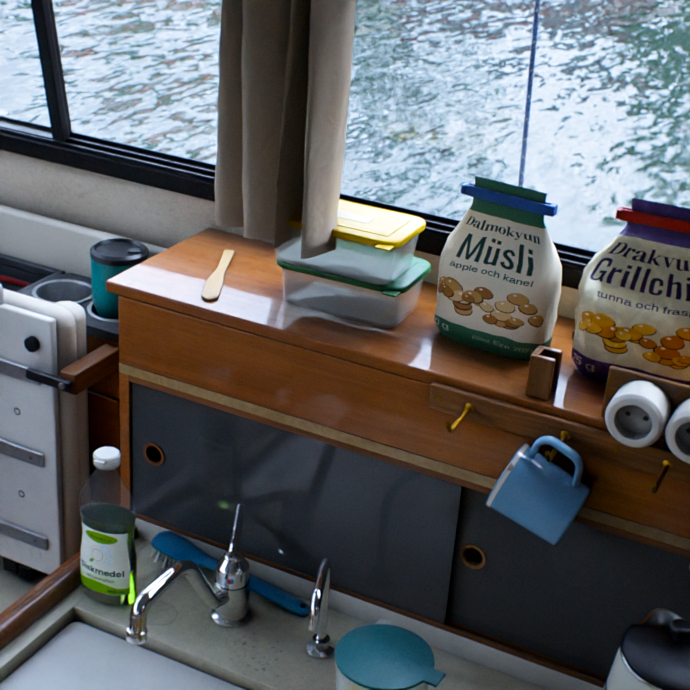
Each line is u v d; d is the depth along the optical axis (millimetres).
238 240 1765
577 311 1428
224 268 1658
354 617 1621
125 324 1616
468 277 1464
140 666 1531
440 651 1571
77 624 1594
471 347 1500
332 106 1403
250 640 1565
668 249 1369
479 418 1415
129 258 1738
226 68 1450
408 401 1461
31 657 1532
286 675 1511
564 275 1567
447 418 1445
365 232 1470
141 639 1384
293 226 1491
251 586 1630
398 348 1483
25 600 1577
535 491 1338
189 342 1579
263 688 1499
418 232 1505
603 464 1375
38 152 1882
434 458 1474
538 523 1343
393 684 1304
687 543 1364
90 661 1533
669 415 1307
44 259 1930
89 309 1793
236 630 1580
